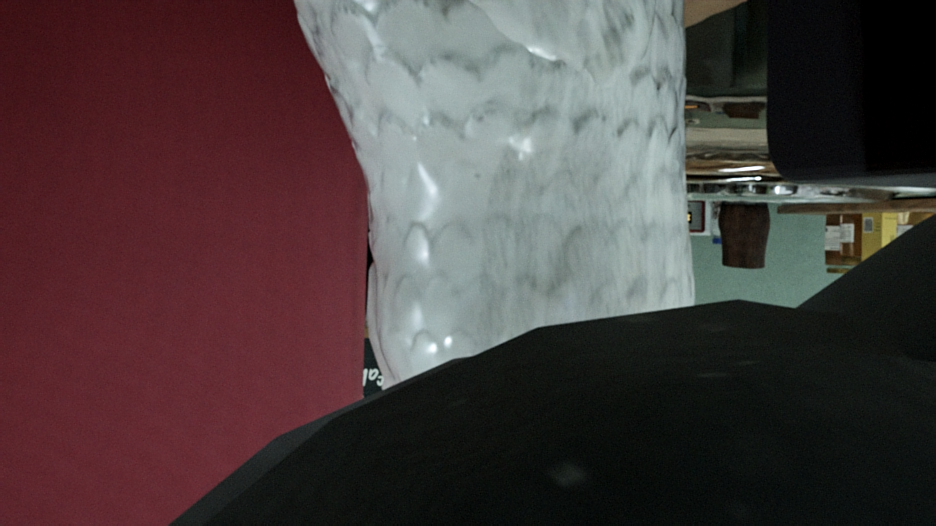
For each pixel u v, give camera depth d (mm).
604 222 233
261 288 428
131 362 408
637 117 234
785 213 4240
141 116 408
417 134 228
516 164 228
